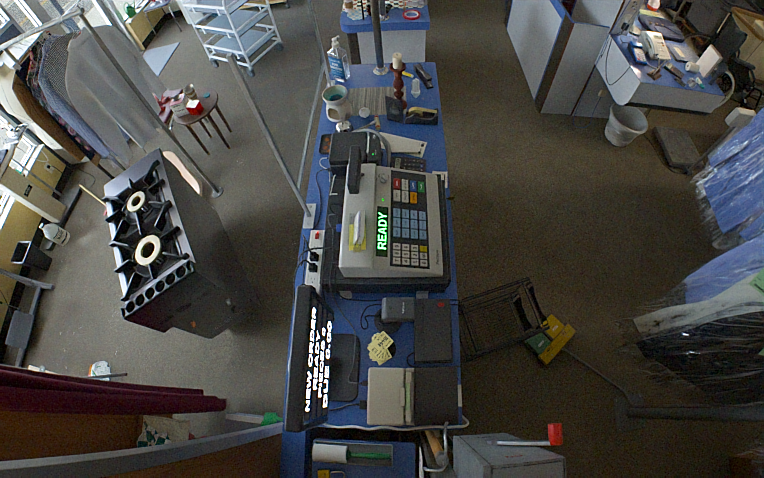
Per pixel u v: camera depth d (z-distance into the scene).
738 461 1.292
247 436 0.792
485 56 3.075
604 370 1.752
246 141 2.731
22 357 1.892
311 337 0.765
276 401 1.805
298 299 0.774
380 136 1.270
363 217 0.976
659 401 1.617
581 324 1.894
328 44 3.302
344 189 1.204
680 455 1.444
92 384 0.935
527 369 1.807
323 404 0.837
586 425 1.620
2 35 1.832
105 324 2.047
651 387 1.663
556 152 2.495
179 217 1.414
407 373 0.881
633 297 1.935
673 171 2.364
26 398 0.582
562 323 1.909
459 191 2.376
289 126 2.769
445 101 2.794
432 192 1.137
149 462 0.429
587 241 2.141
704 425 1.496
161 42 3.781
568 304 1.959
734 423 1.459
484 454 0.430
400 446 0.913
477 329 1.939
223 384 1.855
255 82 3.099
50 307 2.120
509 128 2.624
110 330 2.026
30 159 2.314
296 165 2.569
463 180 2.416
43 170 2.444
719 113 2.677
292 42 3.381
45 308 2.117
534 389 1.751
